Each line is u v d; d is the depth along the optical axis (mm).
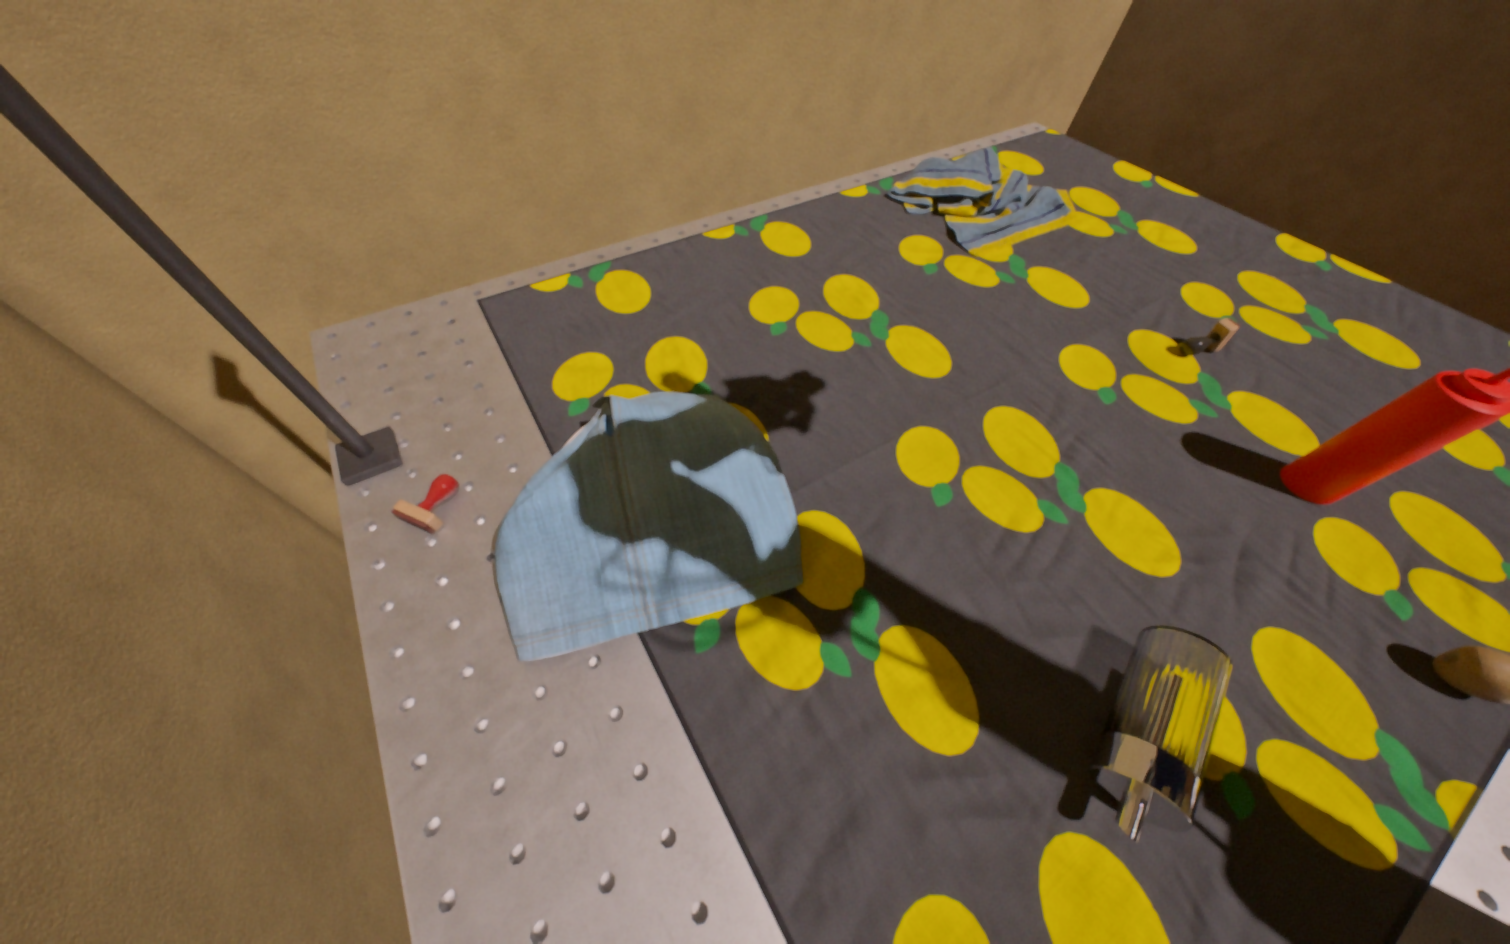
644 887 354
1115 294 783
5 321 565
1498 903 360
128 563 574
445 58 623
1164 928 347
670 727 414
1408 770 408
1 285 565
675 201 924
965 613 476
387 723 411
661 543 443
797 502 544
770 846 369
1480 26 1517
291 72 564
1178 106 2169
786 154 976
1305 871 368
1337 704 436
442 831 370
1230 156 2095
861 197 945
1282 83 1894
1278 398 656
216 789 550
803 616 471
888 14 881
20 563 468
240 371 751
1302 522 545
